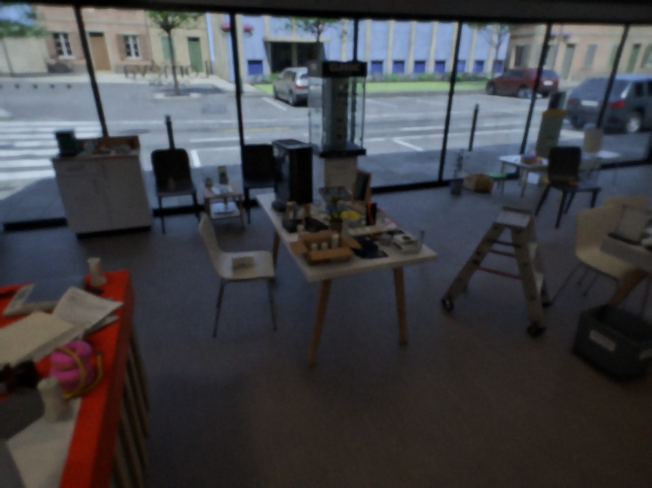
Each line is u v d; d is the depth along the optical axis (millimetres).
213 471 1959
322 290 2416
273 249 3497
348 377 2532
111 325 1502
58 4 4011
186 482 1909
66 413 1121
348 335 2916
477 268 3038
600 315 2787
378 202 5633
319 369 2596
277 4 4584
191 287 3517
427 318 3113
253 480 1918
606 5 6003
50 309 1581
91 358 1338
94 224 4380
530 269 2810
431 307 3251
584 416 2277
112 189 4301
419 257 2369
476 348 2795
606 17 6084
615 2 5953
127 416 1548
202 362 2652
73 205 4241
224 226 4798
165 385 2467
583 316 2658
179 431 2166
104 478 1069
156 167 4674
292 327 2999
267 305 3265
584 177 6850
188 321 3063
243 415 2261
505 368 2618
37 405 1155
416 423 2218
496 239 2857
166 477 1932
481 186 6125
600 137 6539
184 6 4345
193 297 3370
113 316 1553
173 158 4737
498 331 2972
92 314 1563
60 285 1679
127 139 4527
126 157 4216
